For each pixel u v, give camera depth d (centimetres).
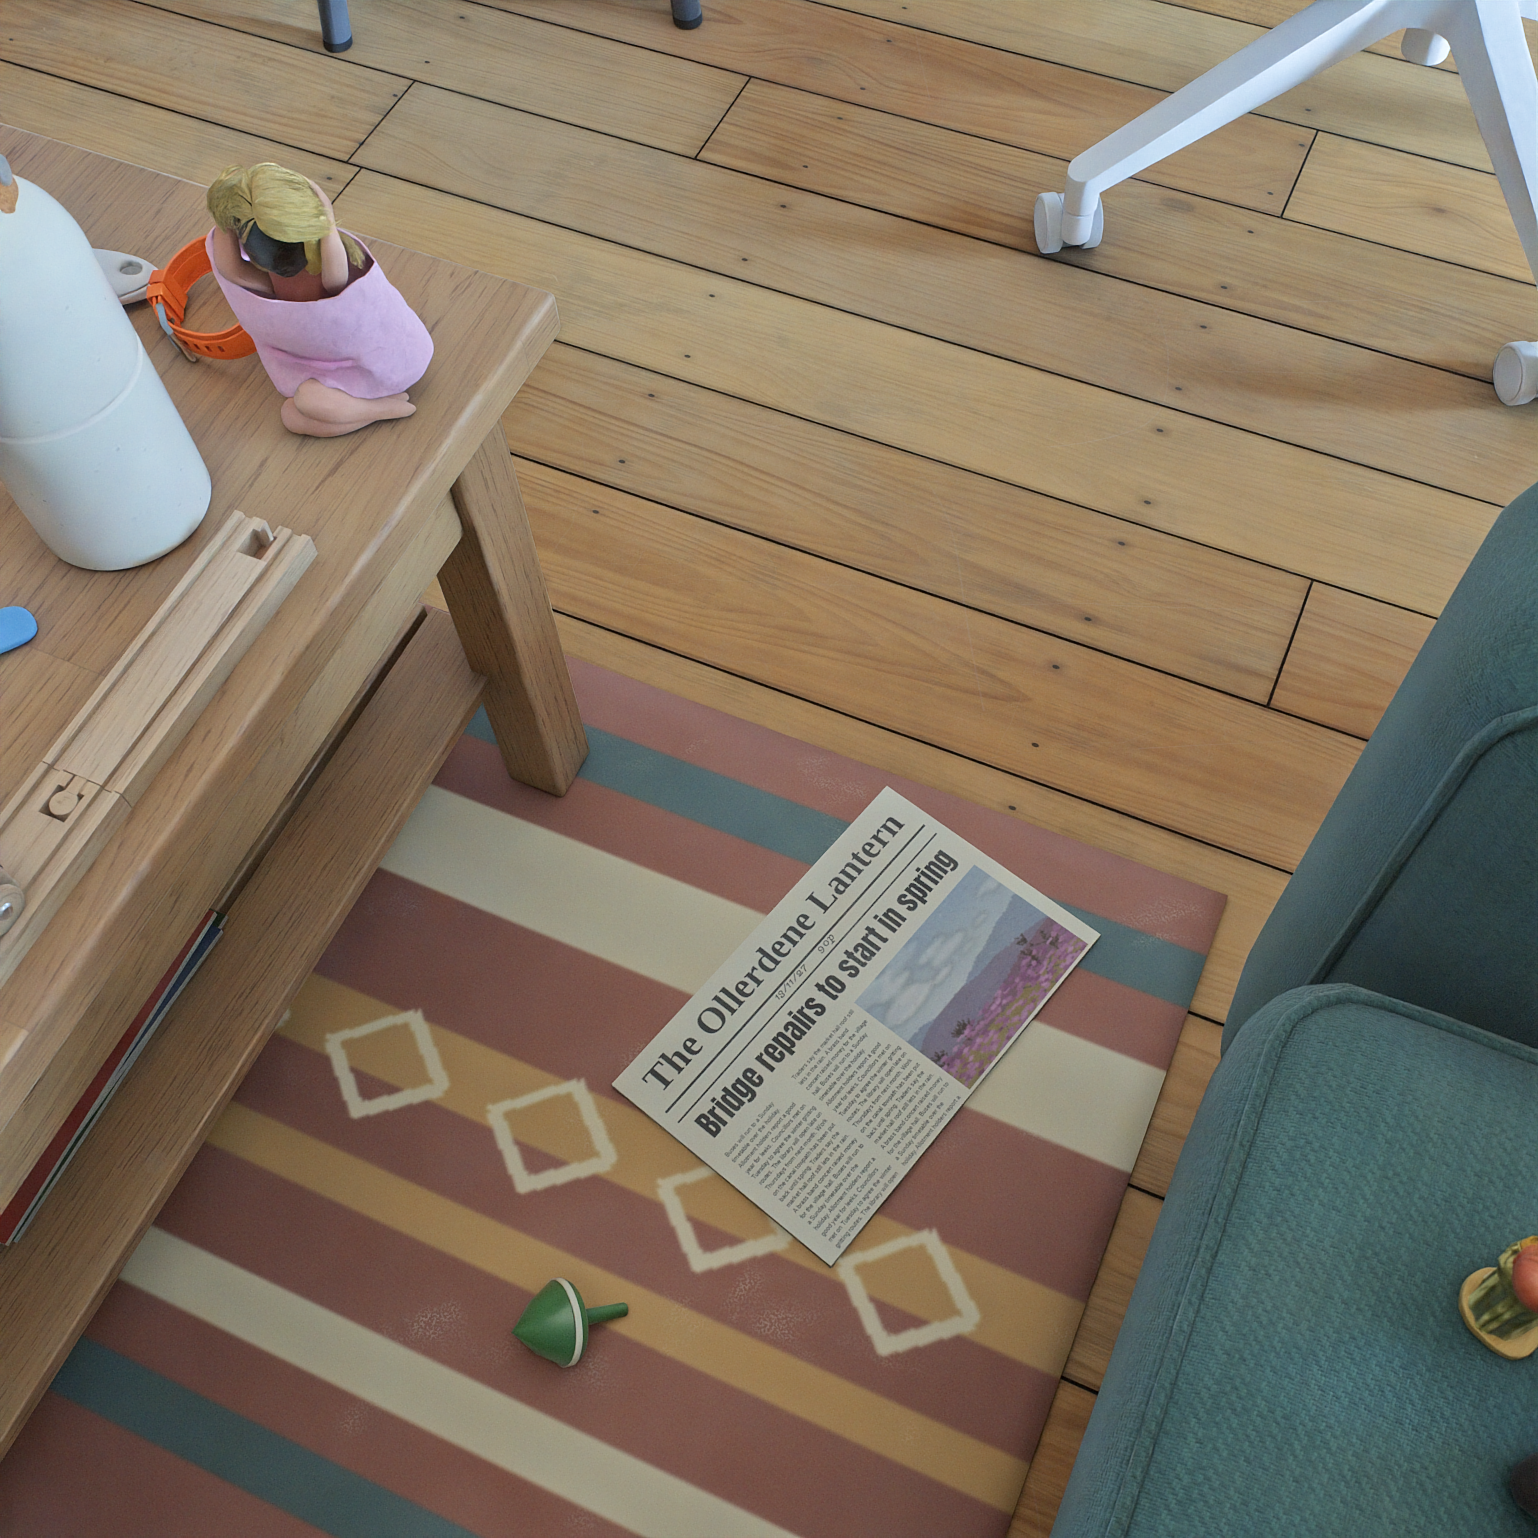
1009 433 130.3
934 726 116.8
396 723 100.5
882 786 114.0
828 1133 101.0
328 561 71.4
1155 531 125.0
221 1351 96.2
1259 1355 53.5
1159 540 124.6
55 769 65.5
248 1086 104.3
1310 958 70.1
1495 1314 51.4
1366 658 118.8
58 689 68.4
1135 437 129.7
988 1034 103.9
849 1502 91.2
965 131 148.3
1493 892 56.3
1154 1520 51.8
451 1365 95.4
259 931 93.7
